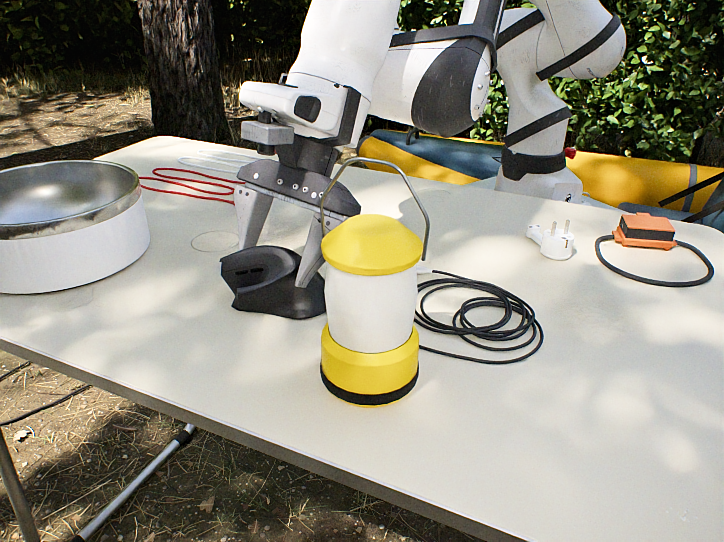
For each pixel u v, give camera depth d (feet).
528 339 1.849
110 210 2.077
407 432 1.489
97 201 2.526
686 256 2.360
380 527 3.865
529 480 1.359
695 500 1.315
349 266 1.361
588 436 1.484
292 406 1.569
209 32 10.497
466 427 1.507
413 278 1.455
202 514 3.940
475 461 1.408
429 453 1.428
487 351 1.791
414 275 1.461
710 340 1.854
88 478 4.198
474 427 1.507
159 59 10.292
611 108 9.623
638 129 9.325
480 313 1.977
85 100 14.245
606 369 1.721
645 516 1.277
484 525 1.262
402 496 1.336
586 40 3.116
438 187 3.011
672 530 1.247
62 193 2.517
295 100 1.670
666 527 1.253
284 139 1.746
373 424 1.513
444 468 1.388
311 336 1.851
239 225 2.030
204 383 1.648
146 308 1.984
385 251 1.368
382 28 1.816
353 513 3.959
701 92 8.903
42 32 18.985
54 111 13.290
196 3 10.062
